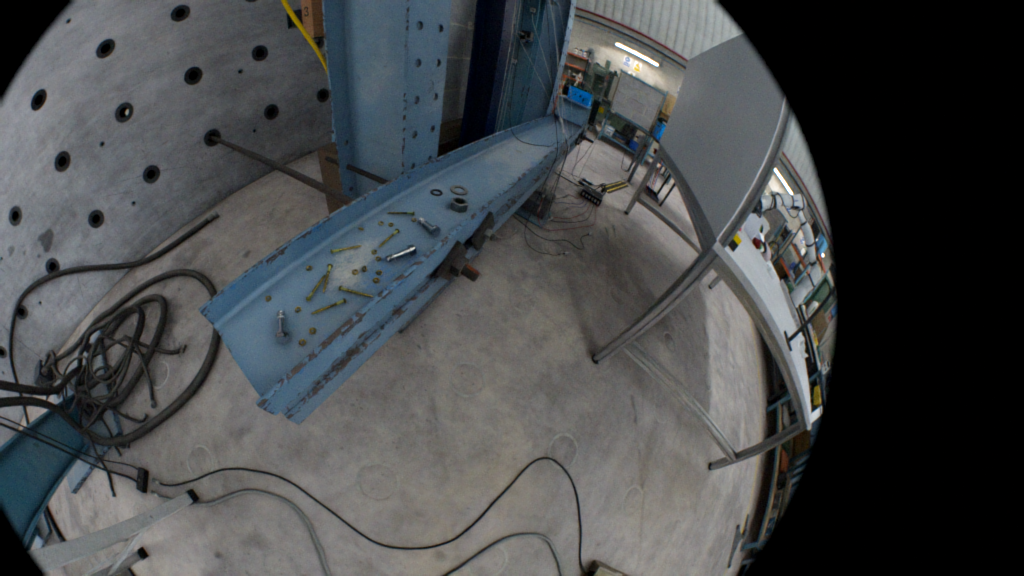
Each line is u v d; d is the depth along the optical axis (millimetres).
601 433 792
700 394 791
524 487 714
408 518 676
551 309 1139
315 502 697
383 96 618
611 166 2428
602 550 496
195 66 868
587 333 1062
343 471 765
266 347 452
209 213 1593
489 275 1250
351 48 539
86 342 825
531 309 1138
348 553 597
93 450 578
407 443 826
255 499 678
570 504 648
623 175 2322
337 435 837
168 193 1294
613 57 2986
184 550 487
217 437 791
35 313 611
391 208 684
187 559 465
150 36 472
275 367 431
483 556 578
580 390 908
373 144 783
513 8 537
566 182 1917
